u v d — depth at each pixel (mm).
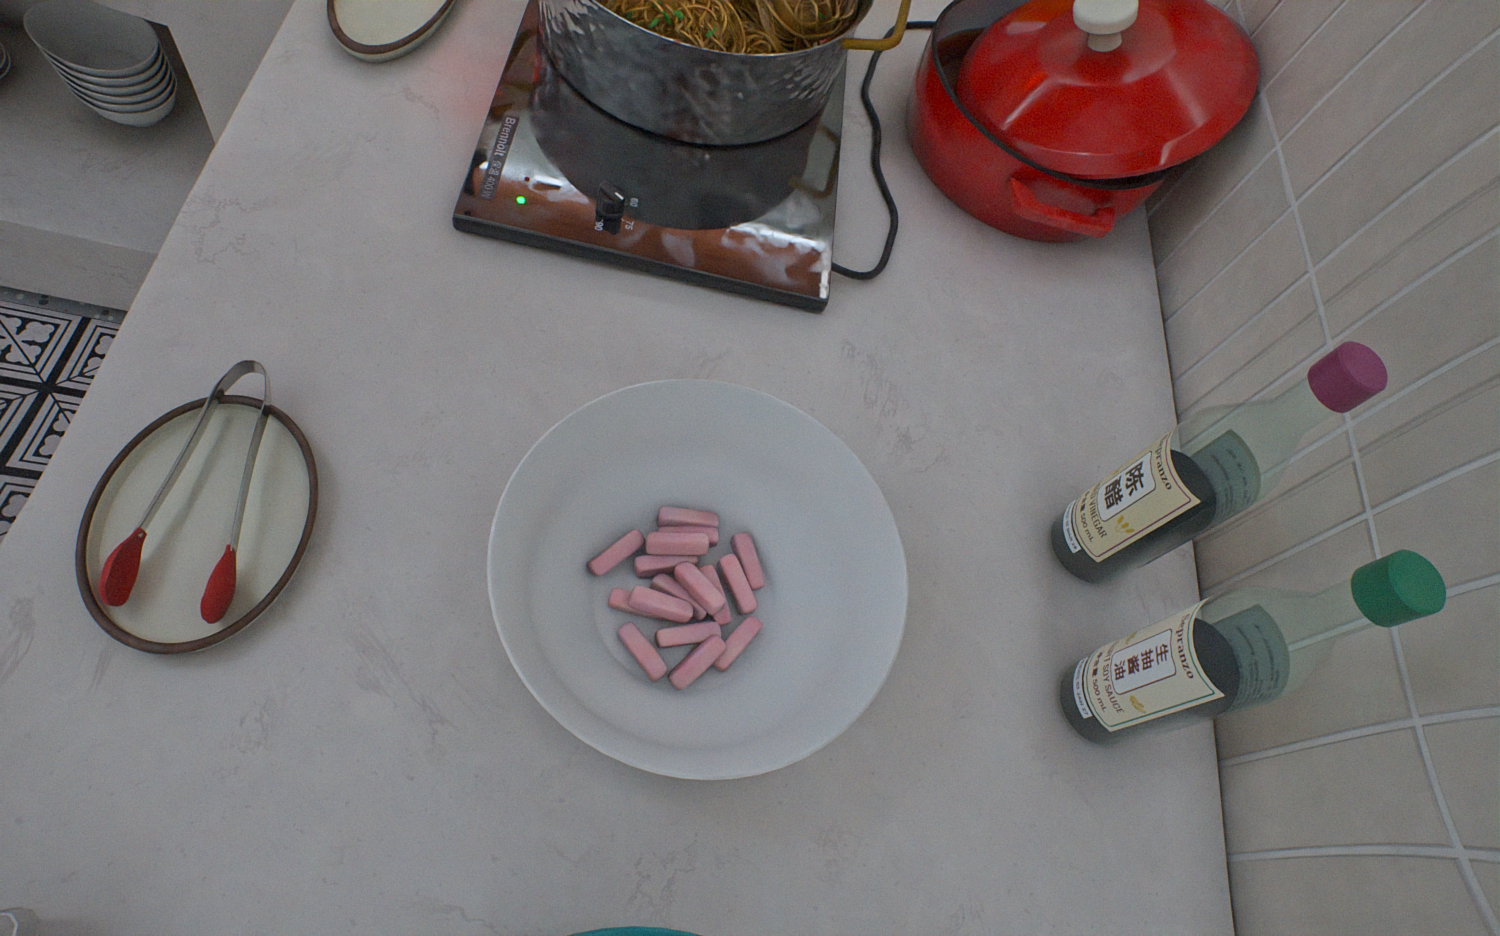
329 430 593
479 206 672
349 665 533
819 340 721
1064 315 797
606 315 683
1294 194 681
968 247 805
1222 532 697
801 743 491
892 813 572
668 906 518
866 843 560
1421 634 505
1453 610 490
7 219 1293
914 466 690
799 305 721
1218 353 741
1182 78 728
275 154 675
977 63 813
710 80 689
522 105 725
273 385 597
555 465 540
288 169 672
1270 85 731
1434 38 585
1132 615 679
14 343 1453
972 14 855
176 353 589
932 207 816
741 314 714
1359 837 518
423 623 554
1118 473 617
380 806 504
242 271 627
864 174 814
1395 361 560
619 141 733
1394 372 559
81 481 539
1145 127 723
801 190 757
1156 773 627
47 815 466
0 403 1407
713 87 696
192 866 469
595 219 693
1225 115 720
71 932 449
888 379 721
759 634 586
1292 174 687
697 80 689
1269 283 693
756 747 503
